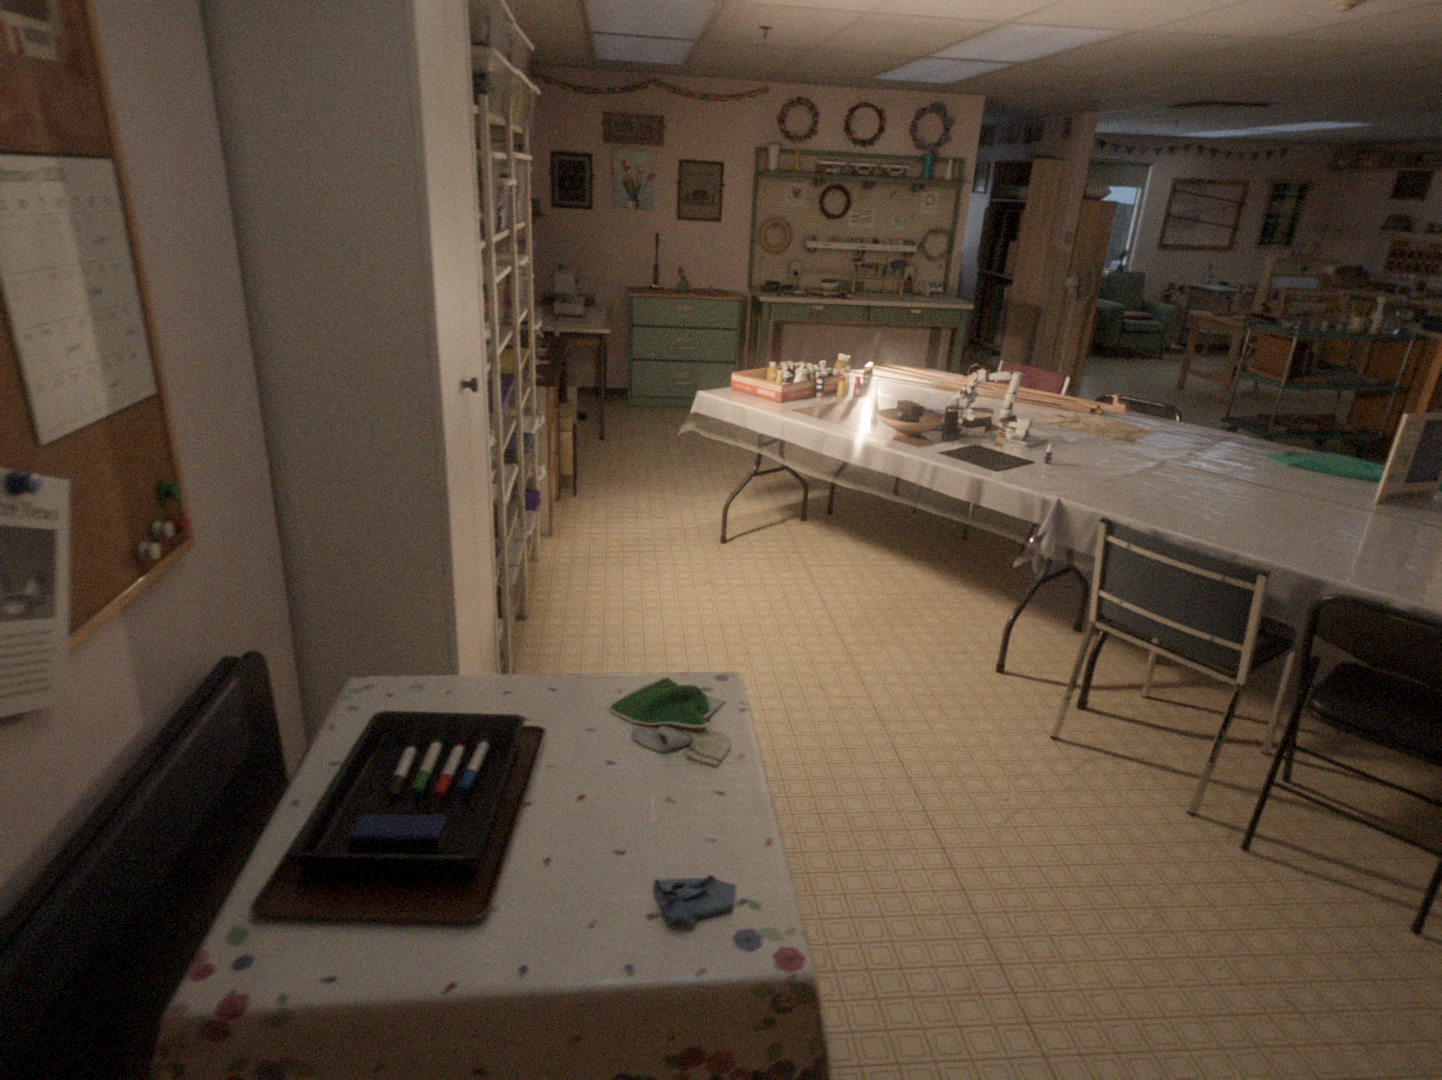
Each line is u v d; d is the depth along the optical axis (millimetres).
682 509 4888
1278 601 2541
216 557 1579
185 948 1304
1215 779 2835
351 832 1266
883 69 5678
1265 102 6568
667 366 6891
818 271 7113
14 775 1066
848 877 2341
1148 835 2566
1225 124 8461
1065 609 3945
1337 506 3040
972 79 5944
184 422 1461
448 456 1865
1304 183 10713
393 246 1686
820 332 7342
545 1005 1092
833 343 7387
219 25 1535
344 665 1986
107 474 1216
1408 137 9192
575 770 1486
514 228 3058
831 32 4428
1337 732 3133
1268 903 2347
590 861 1292
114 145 1228
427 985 1087
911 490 5410
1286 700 3316
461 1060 1104
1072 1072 1864
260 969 1098
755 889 1257
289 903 1186
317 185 1636
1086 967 2115
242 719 1496
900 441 3547
